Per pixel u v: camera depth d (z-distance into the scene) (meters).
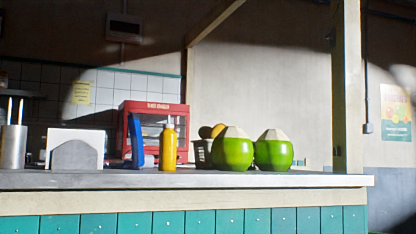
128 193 1.003
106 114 3.143
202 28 2.990
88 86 3.108
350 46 1.364
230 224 1.121
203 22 2.976
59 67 3.037
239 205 1.122
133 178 0.976
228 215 1.121
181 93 3.412
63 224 0.948
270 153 1.350
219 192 1.102
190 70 3.408
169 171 1.163
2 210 0.888
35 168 1.132
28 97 2.787
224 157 1.278
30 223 0.920
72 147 1.065
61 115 3.009
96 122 3.106
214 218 1.104
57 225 0.943
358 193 1.297
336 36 1.400
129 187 0.970
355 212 1.302
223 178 1.072
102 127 3.105
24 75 2.933
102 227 0.983
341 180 1.230
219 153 1.286
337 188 1.265
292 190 1.197
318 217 1.242
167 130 1.199
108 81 3.174
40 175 0.894
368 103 4.226
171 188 1.048
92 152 1.085
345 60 1.349
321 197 1.237
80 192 0.957
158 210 1.029
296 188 1.204
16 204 0.901
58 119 2.997
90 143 1.094
